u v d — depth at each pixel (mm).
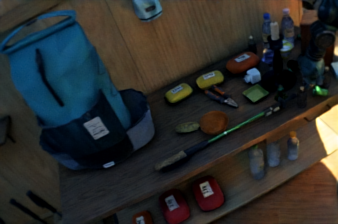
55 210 1438
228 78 1383
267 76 1300
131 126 1101
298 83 1210
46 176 1588
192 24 1339
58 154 1117
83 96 927
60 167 1289
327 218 1419
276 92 1214
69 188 1176
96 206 1067
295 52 1371
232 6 1349
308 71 921
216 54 1488
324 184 1568
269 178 1493
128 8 1191
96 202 1081
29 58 889
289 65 1286
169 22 1294
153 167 1126
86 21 1162
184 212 1437
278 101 1137
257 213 1586
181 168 1081
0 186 1515
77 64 872
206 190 1478
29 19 1072
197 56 1456
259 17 1437
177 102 1346
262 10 1417
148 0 1087
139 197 1044
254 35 1495
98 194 1108
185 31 1349
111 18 1192
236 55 1502
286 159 1541
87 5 1124
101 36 1225
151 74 1429
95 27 1192
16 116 1302
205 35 1398
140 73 1404
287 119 1089
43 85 869
